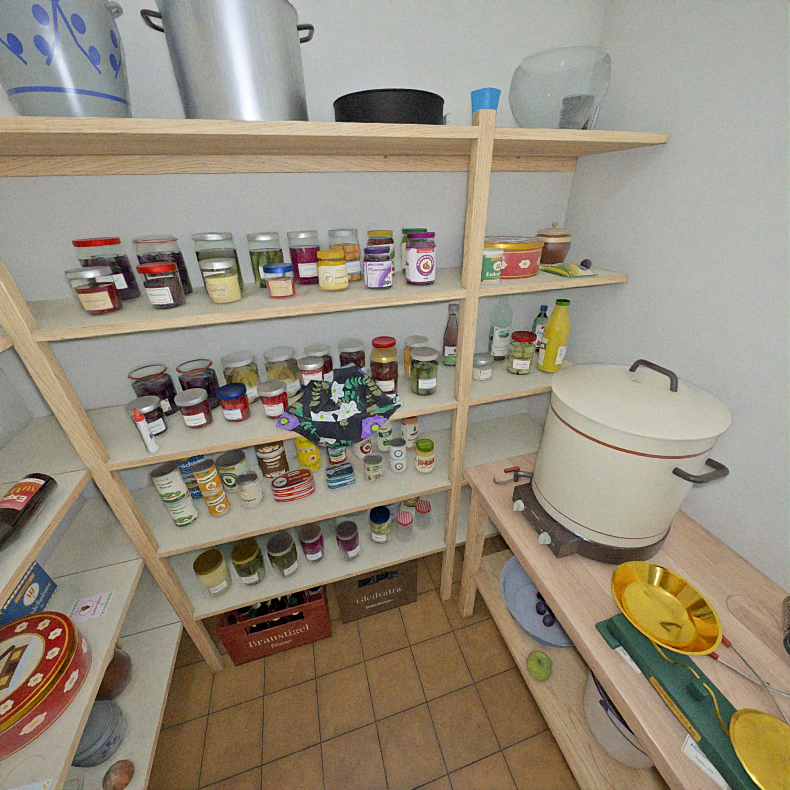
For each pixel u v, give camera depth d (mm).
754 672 649
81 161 819
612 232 1085
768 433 785
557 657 1143
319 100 910
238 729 1243
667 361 984
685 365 938
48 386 744
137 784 855
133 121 592
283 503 1200
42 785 617
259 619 1315
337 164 969
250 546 1284
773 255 729
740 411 832
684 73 829
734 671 662
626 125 986
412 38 904
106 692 959
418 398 1117
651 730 592
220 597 1268
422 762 1159
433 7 886
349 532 1338
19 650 724
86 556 1032
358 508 1185
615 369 858
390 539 1470
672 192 899
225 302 860
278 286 855
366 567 1360
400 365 1343
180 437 959
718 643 575
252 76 645
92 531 1112
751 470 828
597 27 1008
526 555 893
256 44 629
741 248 779
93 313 778
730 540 897
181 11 598
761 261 749
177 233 958
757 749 495
